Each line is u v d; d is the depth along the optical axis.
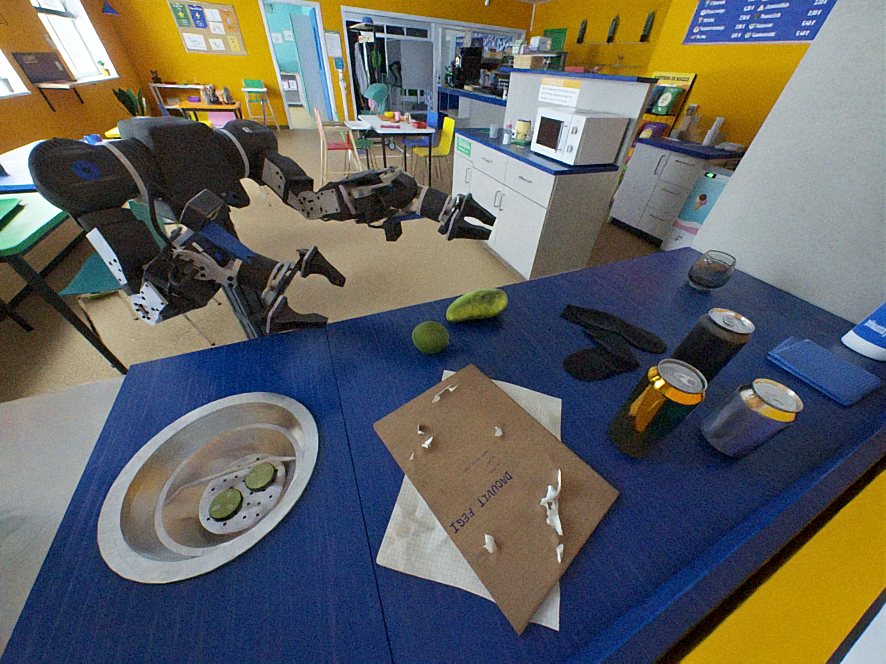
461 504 0.391
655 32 5.346
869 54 0.662
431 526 0.373
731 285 0.871
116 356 1.706
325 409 0.489
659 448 0.471
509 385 0.546
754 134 2.720
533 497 0.402
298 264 0.528
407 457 0.433
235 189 0.656
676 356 0.514
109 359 1.534
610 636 0.271
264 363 0.553
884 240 0.698
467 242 3.073
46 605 0.303
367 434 0.461
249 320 0.820
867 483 0.355
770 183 0.847
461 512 0.384
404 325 0.656
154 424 0.453
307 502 0.386
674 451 0.469
